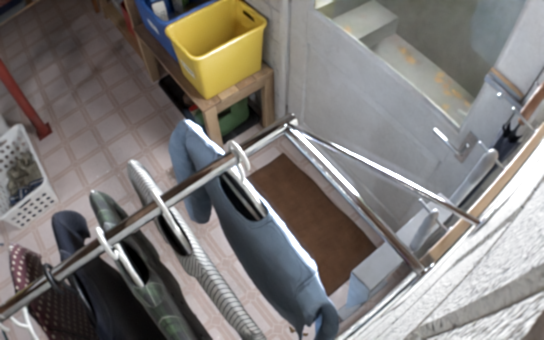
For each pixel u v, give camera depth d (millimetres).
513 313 67
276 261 729
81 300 594
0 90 2794
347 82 1626
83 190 2317
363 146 1802
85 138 2511
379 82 1439
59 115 2621
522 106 905
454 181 1372
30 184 2301
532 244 98
